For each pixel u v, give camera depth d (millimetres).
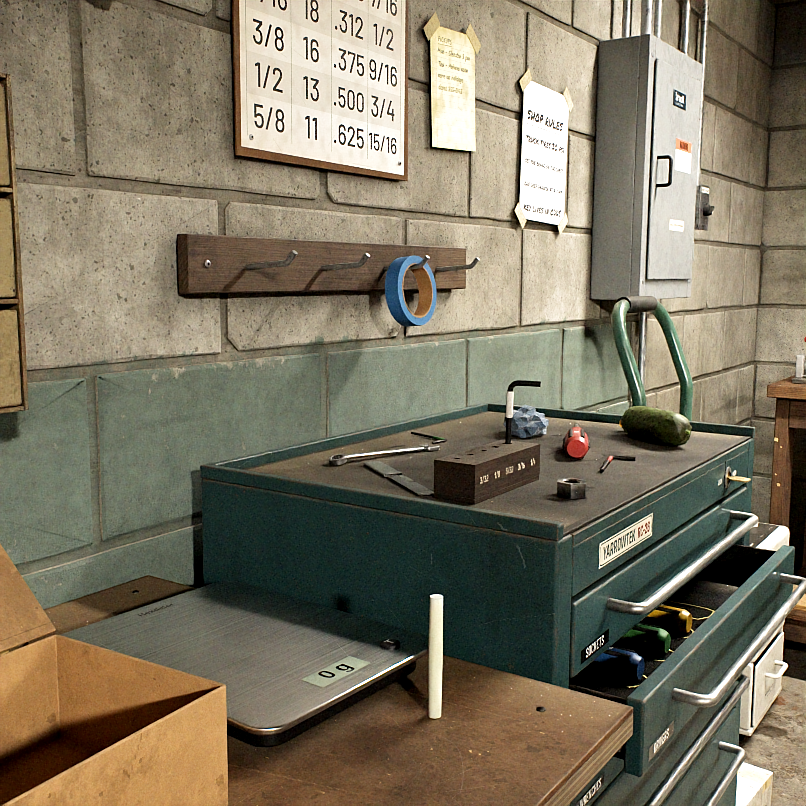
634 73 2020
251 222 1222
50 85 967
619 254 2081
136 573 1110
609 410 2289
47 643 698
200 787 605
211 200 1163
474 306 1711
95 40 1007
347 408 1422
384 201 1458
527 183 1824
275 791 649
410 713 764
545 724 747
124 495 1086
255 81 1191
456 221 1646
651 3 2155
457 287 1607
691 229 2296
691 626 1208
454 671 845
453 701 786
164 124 1092
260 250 1202
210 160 1154
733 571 1393
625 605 941
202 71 1133
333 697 730
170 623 882
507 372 1837
